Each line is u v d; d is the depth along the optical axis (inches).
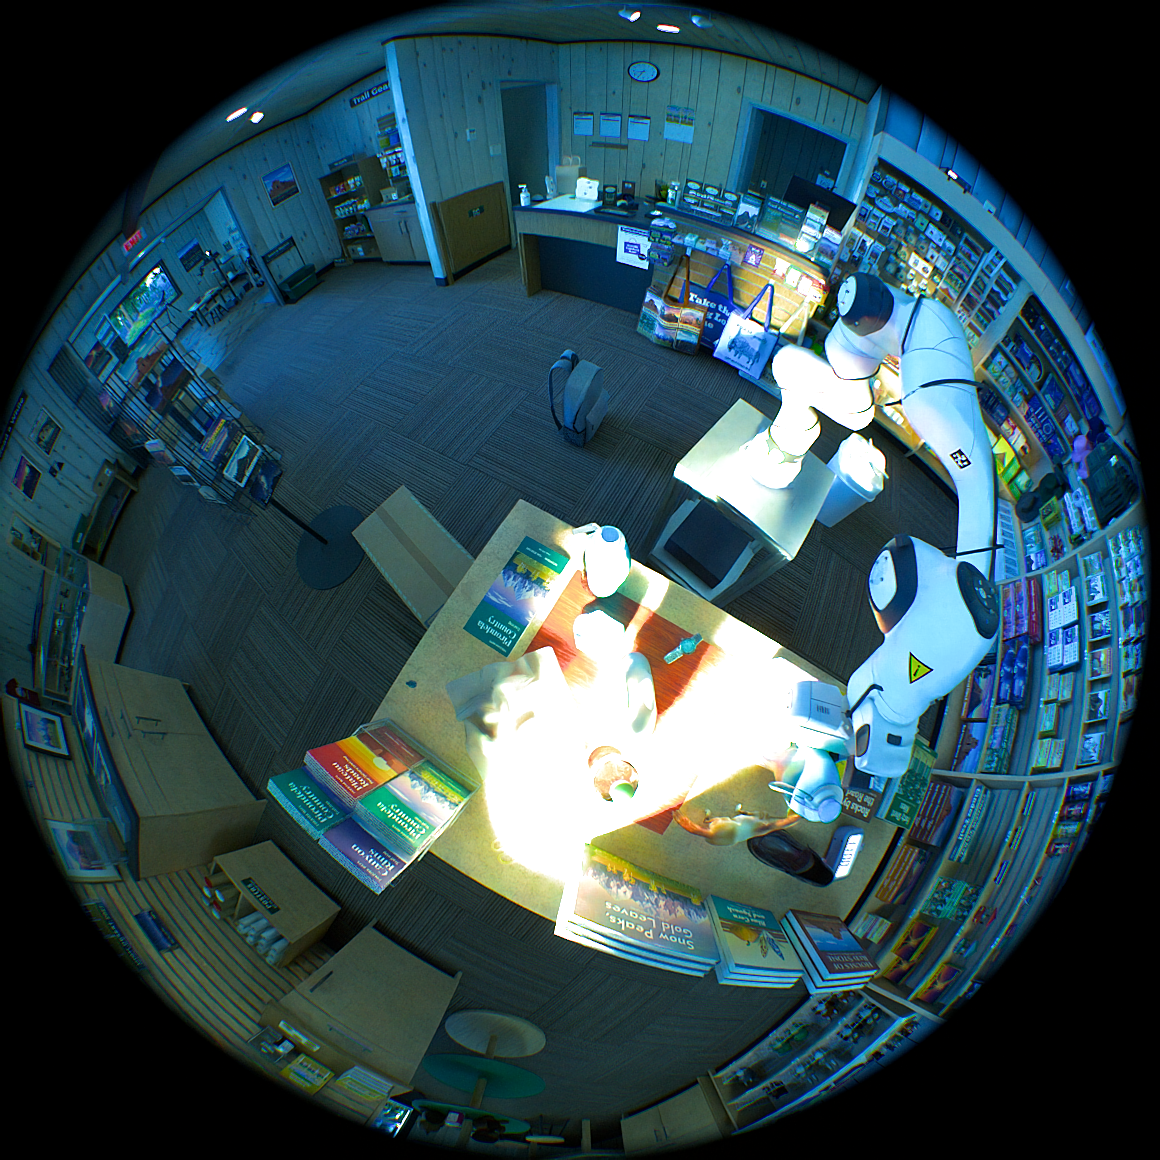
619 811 23.64
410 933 41.08
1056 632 21.32
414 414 76.35
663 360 81.14
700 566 53.45
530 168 89.98
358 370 83.98
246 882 28.54
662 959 12.94
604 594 27.45
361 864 12.67
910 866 32.36
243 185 39.10
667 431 73.10
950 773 36.89
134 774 21.20
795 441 28.37
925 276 33.50
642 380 78.41
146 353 13.90
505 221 91.76
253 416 82.11
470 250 91.78
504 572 29.71
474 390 78.11
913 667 8.11
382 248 100.24
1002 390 34.00
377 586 62.91
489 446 72.30
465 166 61.94
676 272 62.12
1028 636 29.53
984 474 7.73
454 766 24.97
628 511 66.85
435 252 84.27
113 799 14.55
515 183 100.15
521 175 94.89
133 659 56.12
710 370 80.29
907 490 69.54
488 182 73.81
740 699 26.21
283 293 107.33
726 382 78.91
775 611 60.22
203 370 48.09
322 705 55.64
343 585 63.08
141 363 13.82
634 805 23.76
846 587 61.30
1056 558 27.60
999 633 39.16
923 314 7.54
